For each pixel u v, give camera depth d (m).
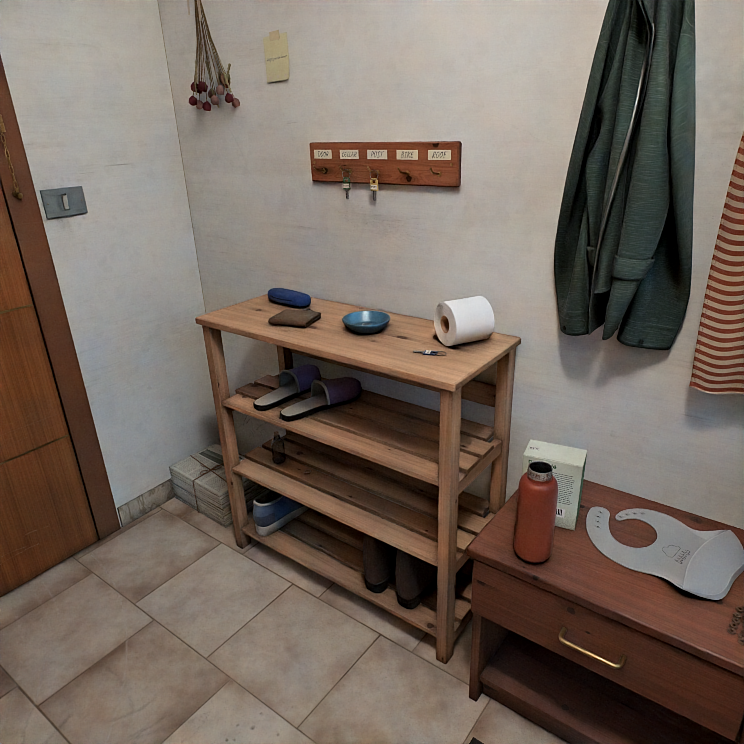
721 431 1.207
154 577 1.821
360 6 1.368
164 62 1.817
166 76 1.832
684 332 1.185
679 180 1.004
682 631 0.995
